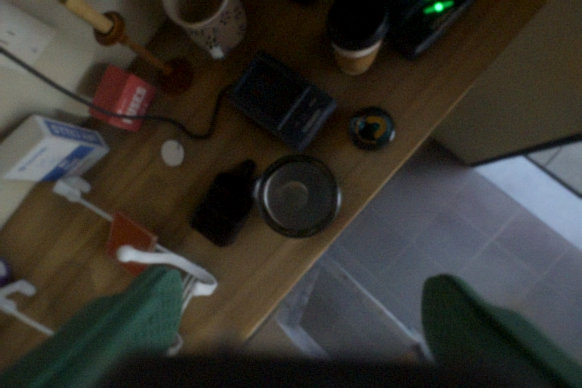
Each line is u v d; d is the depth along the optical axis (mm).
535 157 1119
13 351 493
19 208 510
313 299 1239
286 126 397
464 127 932
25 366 62
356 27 314
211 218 415
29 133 386
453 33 395
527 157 1138
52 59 395
